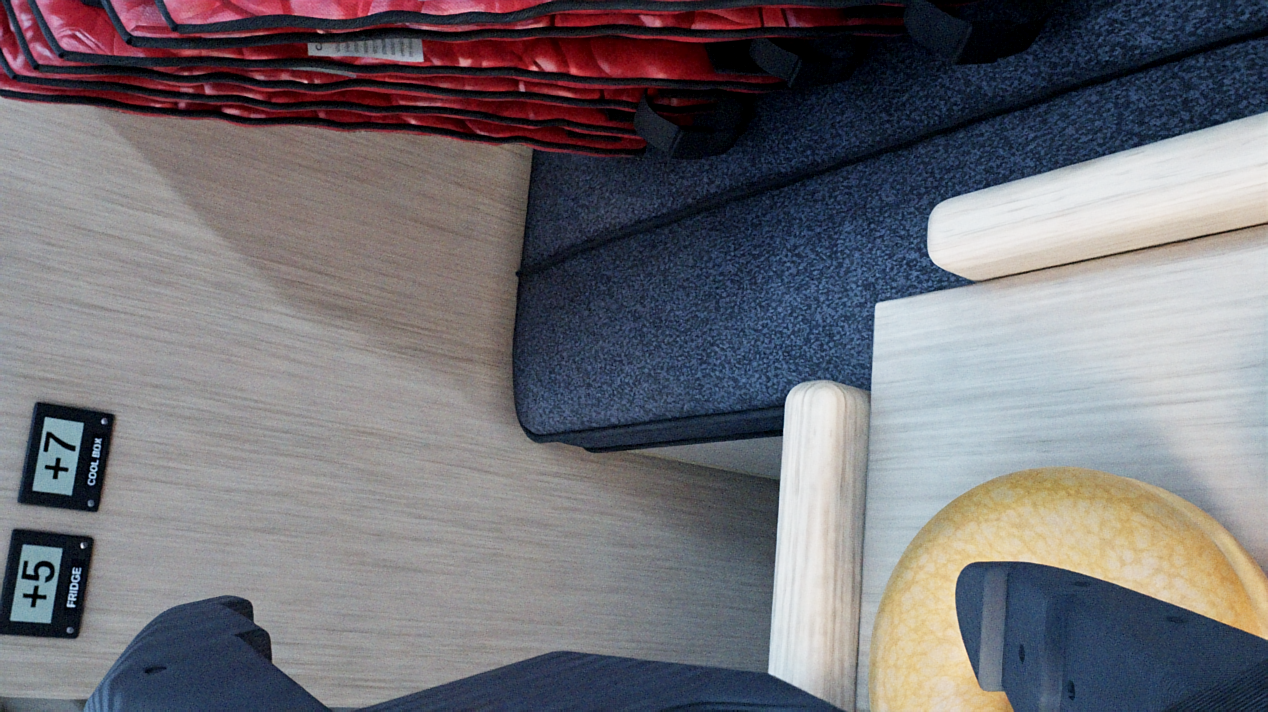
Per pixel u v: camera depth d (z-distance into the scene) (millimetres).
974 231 294
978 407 304
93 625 816
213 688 74
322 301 950
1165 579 216
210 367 887
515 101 804
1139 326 272
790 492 328
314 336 942
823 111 751
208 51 632
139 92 693
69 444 814
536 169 1054
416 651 968
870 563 323
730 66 735
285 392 922
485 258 1051
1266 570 238
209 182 901
